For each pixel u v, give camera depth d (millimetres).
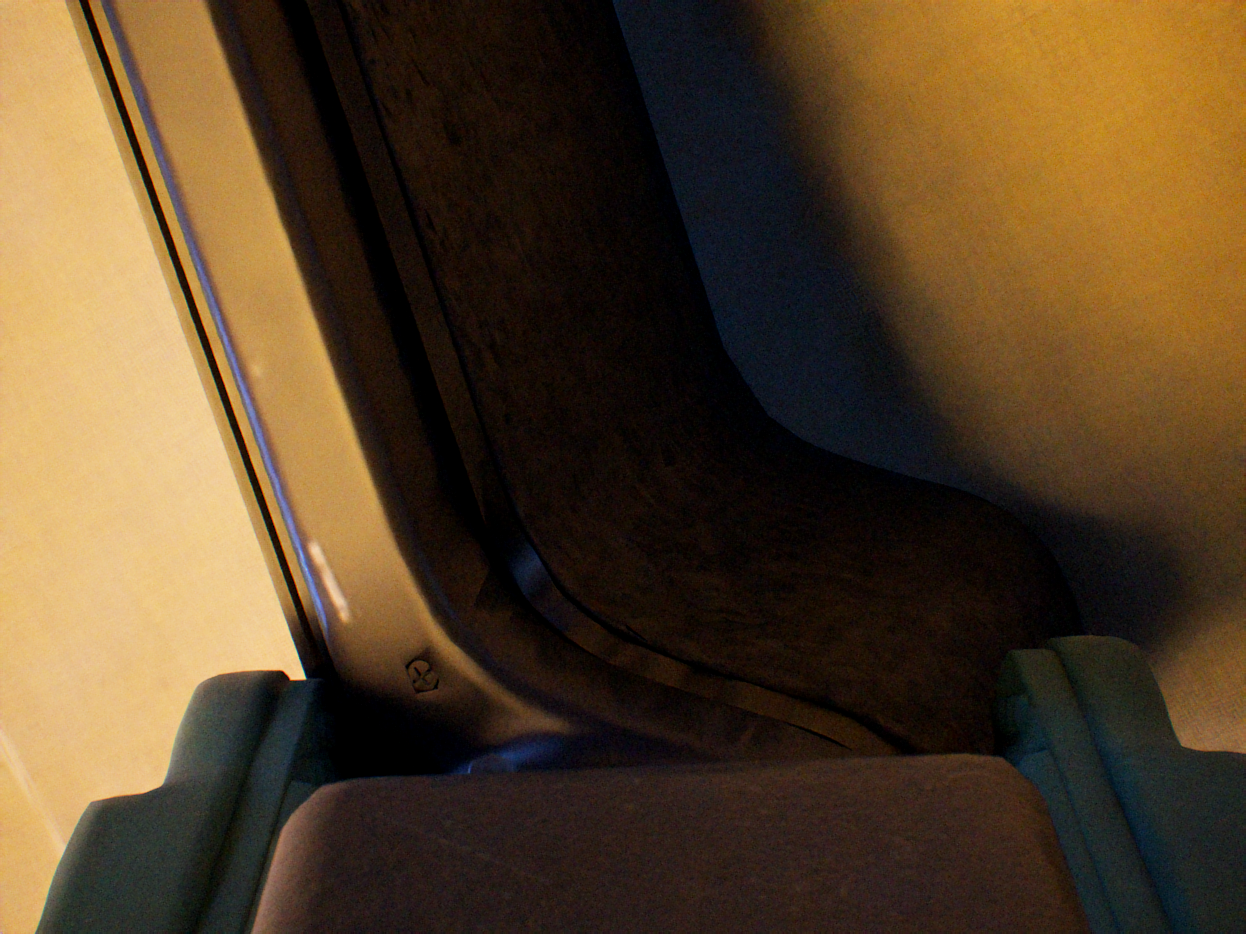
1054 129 247
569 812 93
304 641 197
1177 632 256
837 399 261
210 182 178
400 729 185
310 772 174
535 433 203
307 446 181
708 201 260
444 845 91
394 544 181
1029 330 253
